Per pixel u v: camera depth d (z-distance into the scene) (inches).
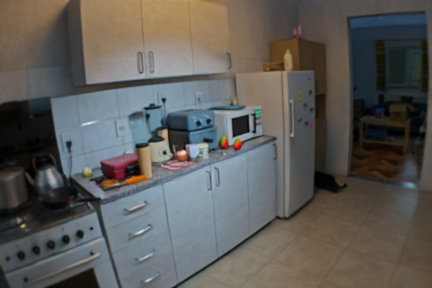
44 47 57.24
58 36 59.28
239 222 83.66
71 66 61.32
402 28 213.32
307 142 103.79
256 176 87.30
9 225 41.23
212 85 98.14
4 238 36.54
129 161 62.36
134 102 76.90
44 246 41.49
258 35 114.89
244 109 88.81
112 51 58.47
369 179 130.27
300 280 68.55
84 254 46.33
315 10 131.23
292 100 89.43
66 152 64.12
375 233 84.29
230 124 82.56
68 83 62.68
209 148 79.09
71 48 59.43
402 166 141.40
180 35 71.43
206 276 74.30
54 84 60.15
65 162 64.12
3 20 49.00
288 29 132.26
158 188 60.76
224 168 75.89
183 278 68.92
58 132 62.19
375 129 179.45
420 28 200.89
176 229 65.65
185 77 89.09
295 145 96.81
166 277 64.64
